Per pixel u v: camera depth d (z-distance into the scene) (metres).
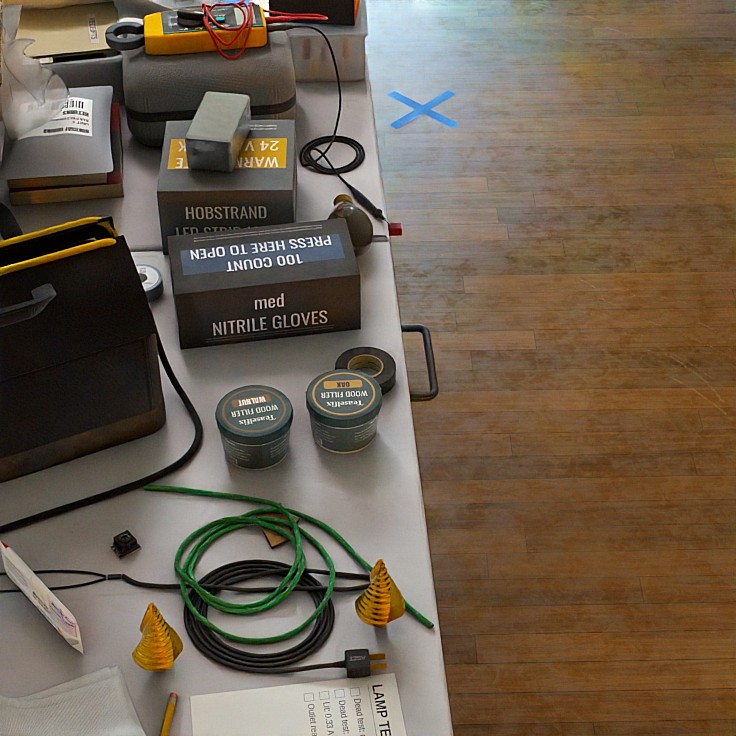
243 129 2.101
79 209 2.184
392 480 1.802
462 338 3.127
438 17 4.043
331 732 1.551
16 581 1.669
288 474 1.809
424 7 4.081
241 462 1.805
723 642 2.573
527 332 3.139
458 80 3.823
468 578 2.674
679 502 2.801
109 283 1.750
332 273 1.940
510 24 4.016
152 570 1.705
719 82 3.813
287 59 2.248
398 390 1.912
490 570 2.687
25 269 1.734
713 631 2.589
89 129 2.157
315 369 1.941
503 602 2.635
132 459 1.828
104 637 1.638
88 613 1.662
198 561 1.714
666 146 3.614
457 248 3.339
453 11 4.065
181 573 1.679
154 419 1.845
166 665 1.573
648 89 3.791
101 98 2.227
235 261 1.958
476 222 3.406
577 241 3.355
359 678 1.598
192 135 2.045
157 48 2.231
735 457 2.882
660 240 3.357
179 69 2.219
